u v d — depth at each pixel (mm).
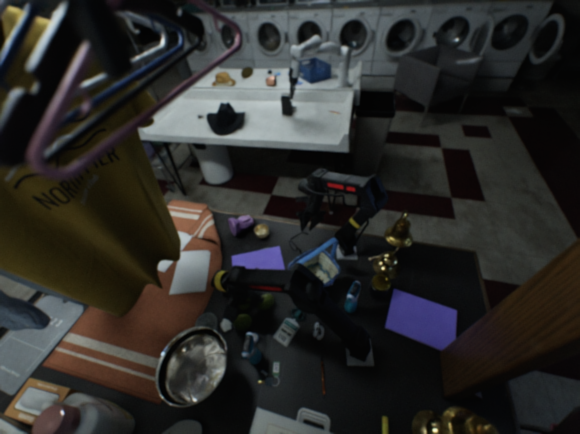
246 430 797
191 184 3102
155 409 850
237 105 2520
